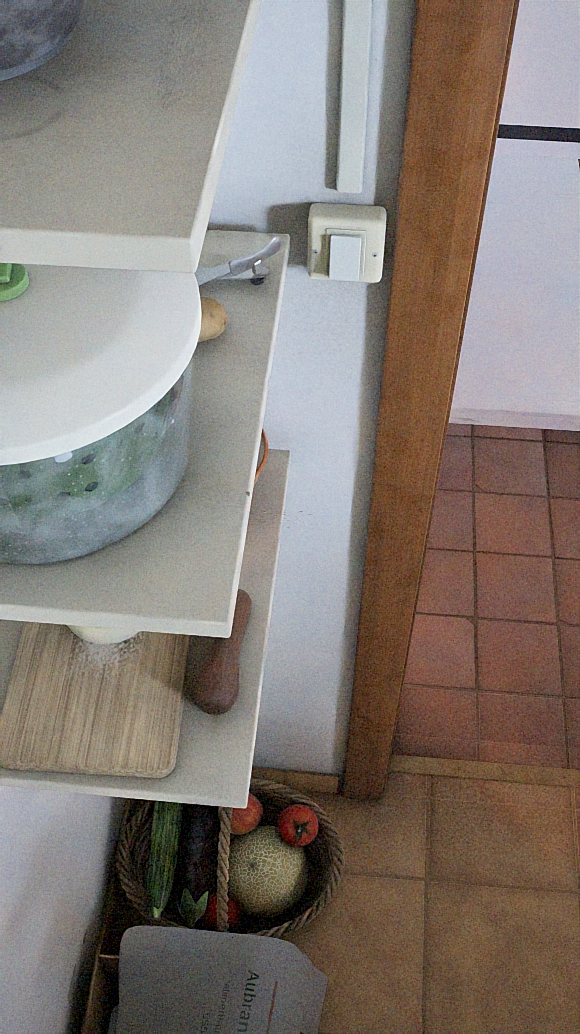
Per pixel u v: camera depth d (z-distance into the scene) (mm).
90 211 423
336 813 1815
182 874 1612
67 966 1429
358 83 779
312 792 1839
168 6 535
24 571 665
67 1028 1452
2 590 655
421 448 1088
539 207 2536
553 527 2209
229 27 520
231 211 893
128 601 650
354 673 1480
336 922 1698
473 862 1760
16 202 427
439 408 1042
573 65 1504
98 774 872
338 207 868
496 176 2618
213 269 832
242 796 863
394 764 1870
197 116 468
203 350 793
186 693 923
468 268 903
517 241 2452
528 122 1582
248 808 1658
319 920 1701
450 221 862
